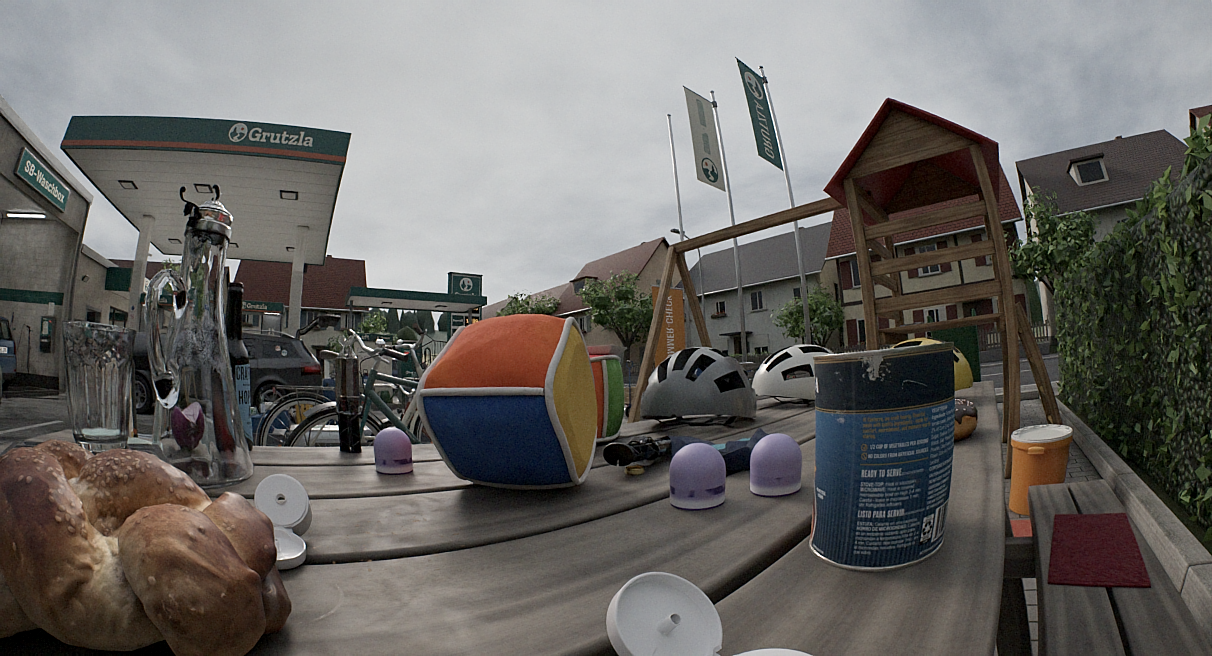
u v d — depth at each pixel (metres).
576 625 0.151
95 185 3.671
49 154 2.357
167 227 6.665
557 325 0.386
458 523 0.281
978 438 0.332
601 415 0.628
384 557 0.212
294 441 1.558
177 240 7.559
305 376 5.724
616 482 0.408
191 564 0.065
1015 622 0.425
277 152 5.346
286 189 6.598
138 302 5.525
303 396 2.229
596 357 0.640
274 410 2.069
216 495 0.236
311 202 7.419
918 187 2.930
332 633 0.115
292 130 5.519
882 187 2.935
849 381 0.183
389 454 0.413
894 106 2.209
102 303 5.504
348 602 0.144
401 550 0.221
